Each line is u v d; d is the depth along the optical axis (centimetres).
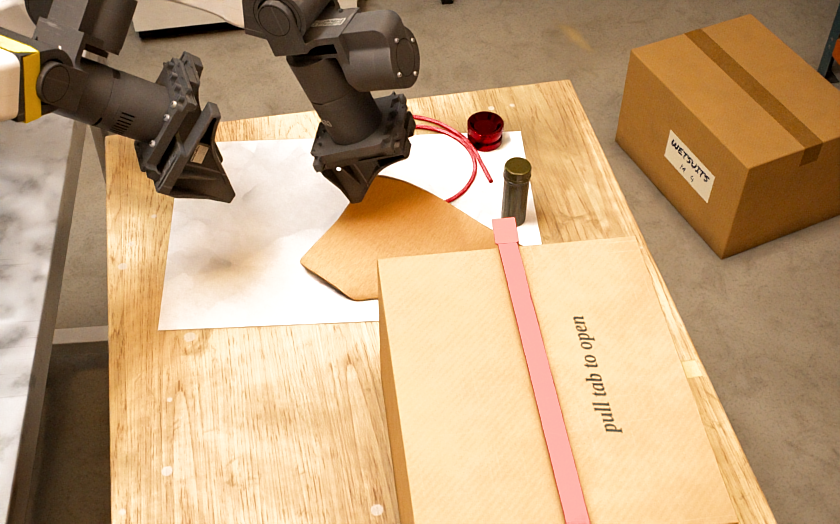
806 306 226.5
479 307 96.9
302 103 268.6
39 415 114.4
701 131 226.5
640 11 295.9
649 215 243.8
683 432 88.3
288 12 100.6
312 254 122.0
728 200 225.4
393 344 94.1
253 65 278.5
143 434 108.5
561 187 132.8
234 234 126.9
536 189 132.6
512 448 87.2
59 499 194.6
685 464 86.3
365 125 111.0
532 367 92.2
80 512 192.9
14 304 118.2
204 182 109.1
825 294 228.7
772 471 199.9
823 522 193.0
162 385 112.5
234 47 283.5
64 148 135.0
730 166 221.0
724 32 245.8
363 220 123.5
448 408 89.7
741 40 243.9
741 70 236.6
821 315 224.9
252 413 110.3
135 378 113.1
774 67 237.5
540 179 133.7
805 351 218.6
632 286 98.8
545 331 95.2
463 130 139.7
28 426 110.2
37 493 195.4
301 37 102.3
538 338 94.3
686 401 90.4
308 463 106.5
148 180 132.9
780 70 236.8
